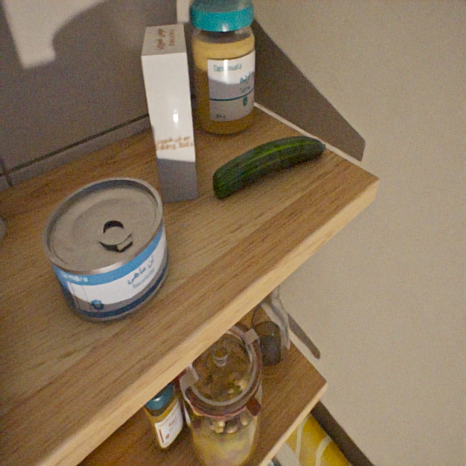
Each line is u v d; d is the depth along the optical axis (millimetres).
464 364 342
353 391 509
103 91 357
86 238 220
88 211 239
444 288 332
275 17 393
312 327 542
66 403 187
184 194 304
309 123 404
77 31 319
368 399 486
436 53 270
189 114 266
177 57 242
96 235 218
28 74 306
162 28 285
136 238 219
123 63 360
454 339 342
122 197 250
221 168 299
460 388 355
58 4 301
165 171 289
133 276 213
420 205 324
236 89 356
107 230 225
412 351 391
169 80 250
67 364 203
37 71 310
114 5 332
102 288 206
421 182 315
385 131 328
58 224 231
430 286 344
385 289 393
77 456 183
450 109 275
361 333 452
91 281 202
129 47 358
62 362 204
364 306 430
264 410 491
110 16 333
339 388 537
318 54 361
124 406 194
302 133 419
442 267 326
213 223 286
